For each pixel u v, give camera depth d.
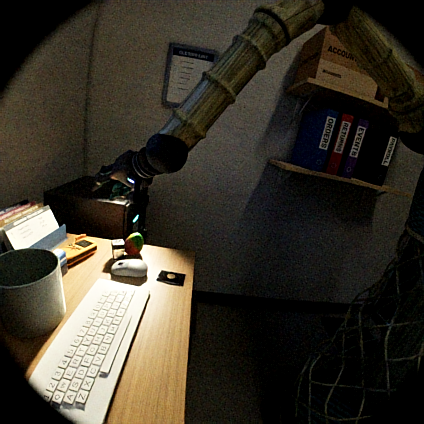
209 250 1.507
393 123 1.207
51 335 0.417
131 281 0.642
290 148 1.299
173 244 1.472
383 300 1.695
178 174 1.310
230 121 1.225
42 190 0.903
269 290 1.664
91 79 1.092
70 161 1.093
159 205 1.370
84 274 0.624
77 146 1.135
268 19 0.356
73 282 0.582
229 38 1.072
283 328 1.545
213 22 1.038
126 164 0.468
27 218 0.625
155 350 0.450
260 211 1.429
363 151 1.213
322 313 1.765
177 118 0.411
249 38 0.368
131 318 0.501
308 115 1.148
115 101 1.144
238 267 1.571
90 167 1.258
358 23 0.378
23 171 0.763
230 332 1.434
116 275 0.652
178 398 0.365
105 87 1.113
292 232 1.500
